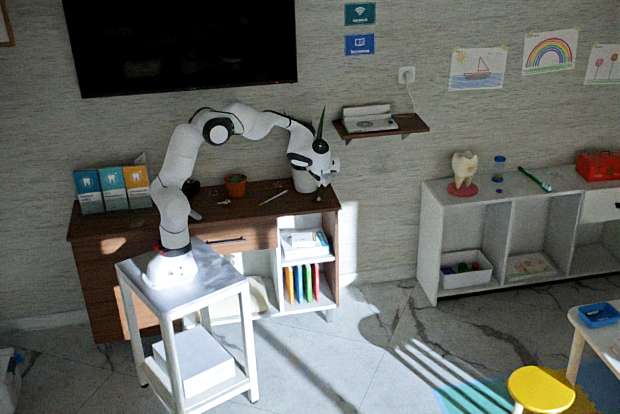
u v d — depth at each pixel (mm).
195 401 2971
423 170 3718
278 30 3103
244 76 3171
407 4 3245
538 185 3682
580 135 3844
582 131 3834
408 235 3909
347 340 3559
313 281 3642
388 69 3384
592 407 3142
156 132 3268
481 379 3309
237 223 3192
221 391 3024
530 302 3842
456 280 3790
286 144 3455
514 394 2797
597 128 3848
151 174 3367
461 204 3507
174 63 3068
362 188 3685
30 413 3118
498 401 3174
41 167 3223
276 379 3309
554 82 3638
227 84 3171
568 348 3505
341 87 3374
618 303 2970
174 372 2784
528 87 3617
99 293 3205
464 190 3592
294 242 3428
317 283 3553
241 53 3115
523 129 3738
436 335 3594
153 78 3079
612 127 3868
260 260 3732
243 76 3170
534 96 3652
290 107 3363
